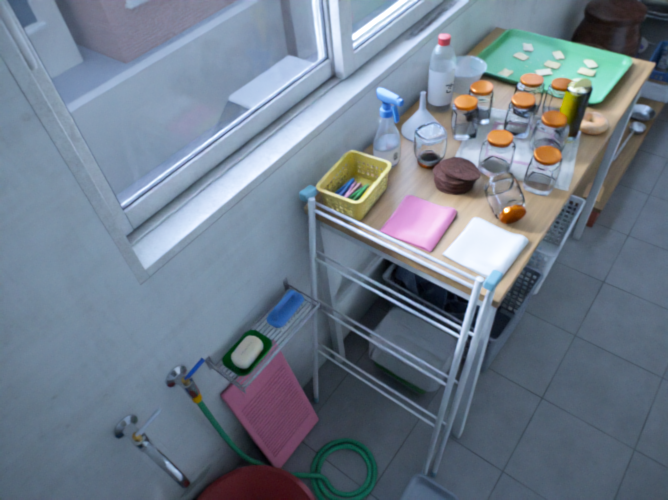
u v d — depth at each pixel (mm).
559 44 1679
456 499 1521
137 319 1019
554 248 2150
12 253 752
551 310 1957
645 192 2315
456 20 1588
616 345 1835
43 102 697
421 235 1190
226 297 1231
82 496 1113
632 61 1555
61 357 906
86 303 900
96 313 928
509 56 1681
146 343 1071
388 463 1642
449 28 1573
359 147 1439
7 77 647
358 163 1331
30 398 889
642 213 2234
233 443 1491
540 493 1541
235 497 1560
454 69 1425
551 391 1746
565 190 1255
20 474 944
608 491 1526
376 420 1739
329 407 1786
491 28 1838
